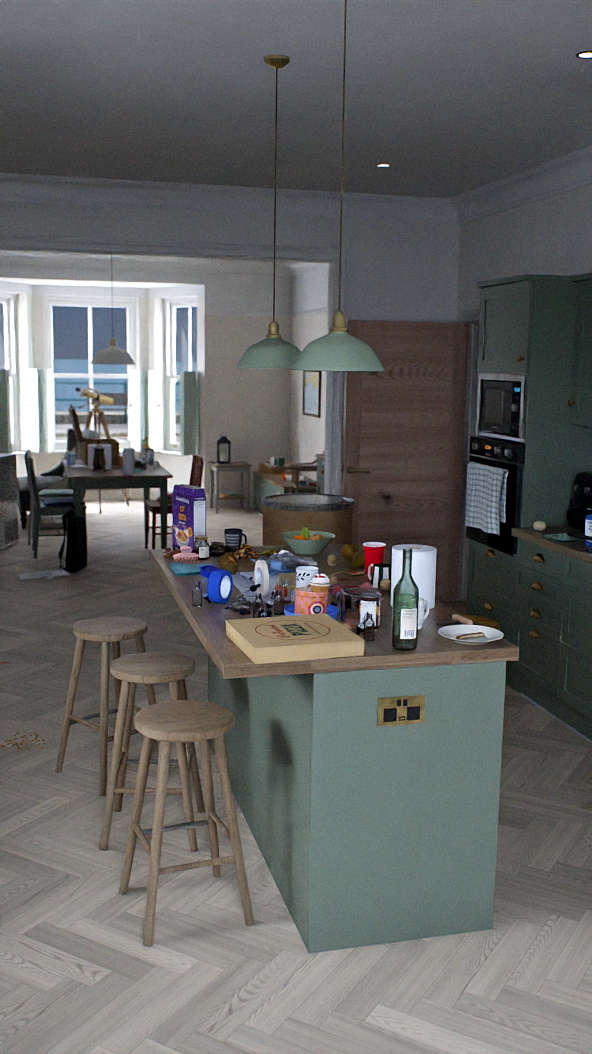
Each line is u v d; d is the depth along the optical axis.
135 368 12.854
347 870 3.037
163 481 8.981
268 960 3.011
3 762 4.458
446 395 7.315
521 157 5.729
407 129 5.090
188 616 3.461
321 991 2.866
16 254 11.208
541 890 3.437
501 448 5.438
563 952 3.074
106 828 3.663
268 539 6.245
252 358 4.005
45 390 12.172
